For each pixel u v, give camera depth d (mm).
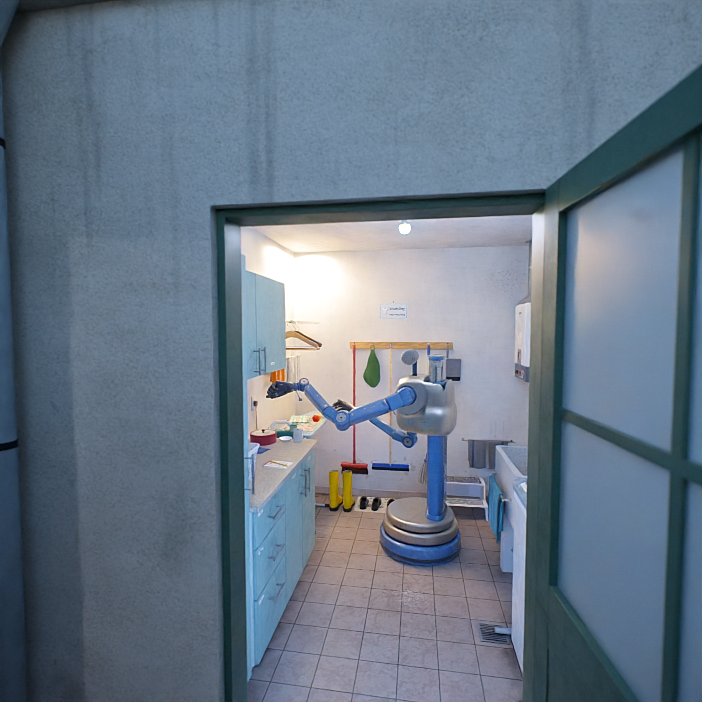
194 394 1189
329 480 3892
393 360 4141
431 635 2323
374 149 1074
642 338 999
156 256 1185
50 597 1302
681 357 578
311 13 1081
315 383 4279
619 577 1035
